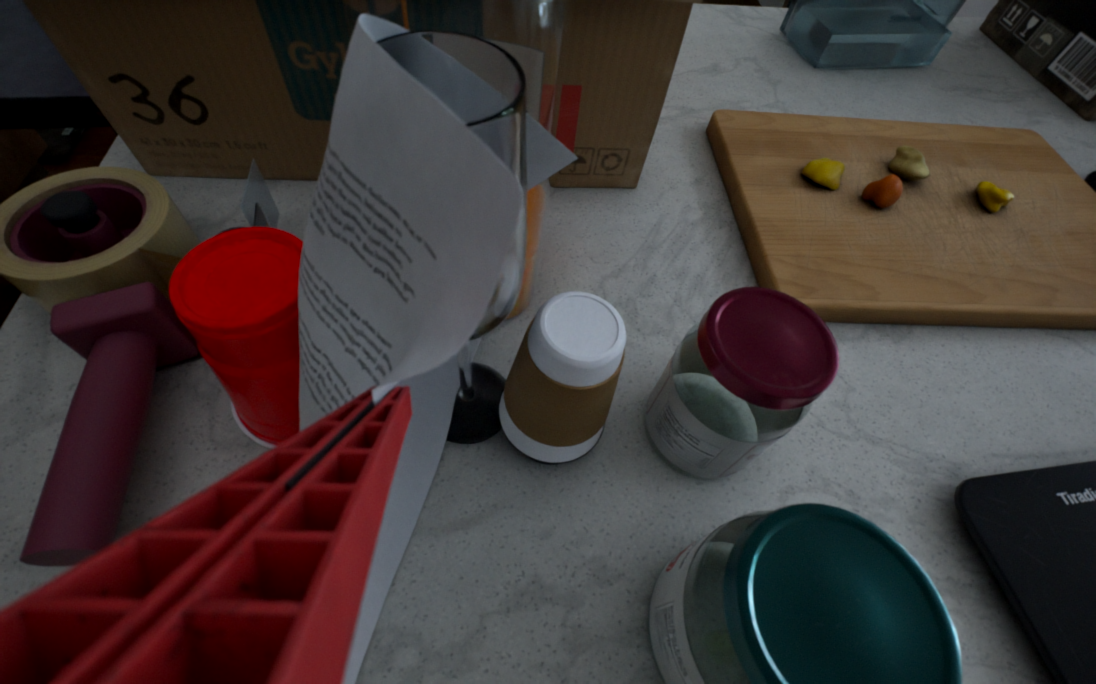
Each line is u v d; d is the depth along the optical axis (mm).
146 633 58
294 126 384
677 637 212
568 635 257
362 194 147
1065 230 441
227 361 238
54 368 314
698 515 297
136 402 269
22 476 277
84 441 245
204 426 302
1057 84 620
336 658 70
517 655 250
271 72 349
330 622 68
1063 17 611
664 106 537
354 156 142
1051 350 391
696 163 486
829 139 489
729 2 2238
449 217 120
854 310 373
